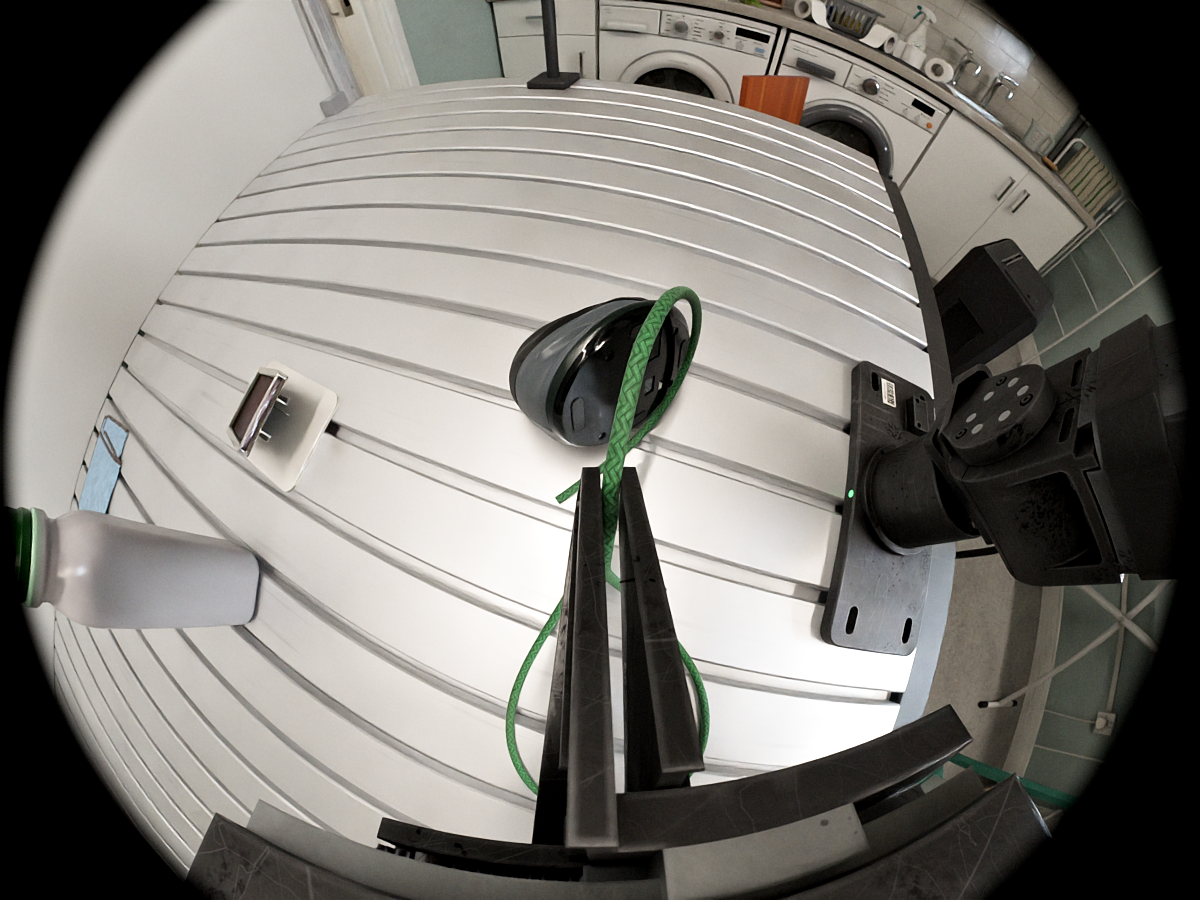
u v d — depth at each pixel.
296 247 0.265
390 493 0.192
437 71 0.719
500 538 0.185
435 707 0.157
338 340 0.225
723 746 0.150
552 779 0.066
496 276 0.238
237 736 0.135
